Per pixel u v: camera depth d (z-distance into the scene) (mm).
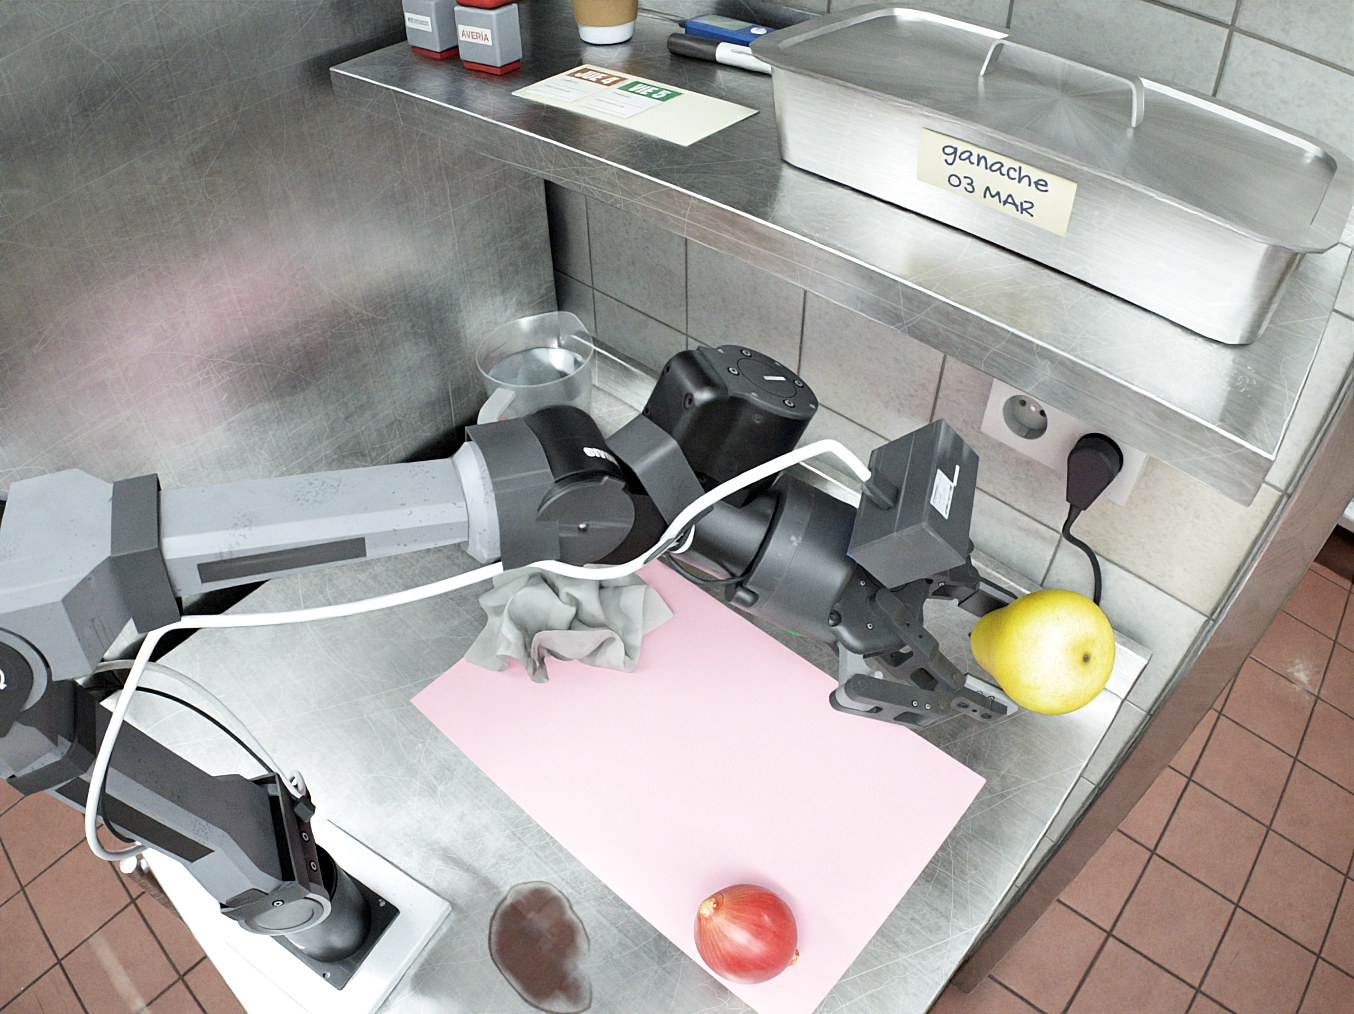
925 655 461
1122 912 1485
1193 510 668
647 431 424
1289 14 432
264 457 832
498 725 764
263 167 688
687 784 727
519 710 775
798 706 781
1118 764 878
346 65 664
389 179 795
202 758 728
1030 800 714
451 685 792
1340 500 558
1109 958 1423
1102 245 399
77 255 593
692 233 496
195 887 643
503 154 572
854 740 756
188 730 748
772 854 684
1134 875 1533
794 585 448
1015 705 472
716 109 565
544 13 746
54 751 362
